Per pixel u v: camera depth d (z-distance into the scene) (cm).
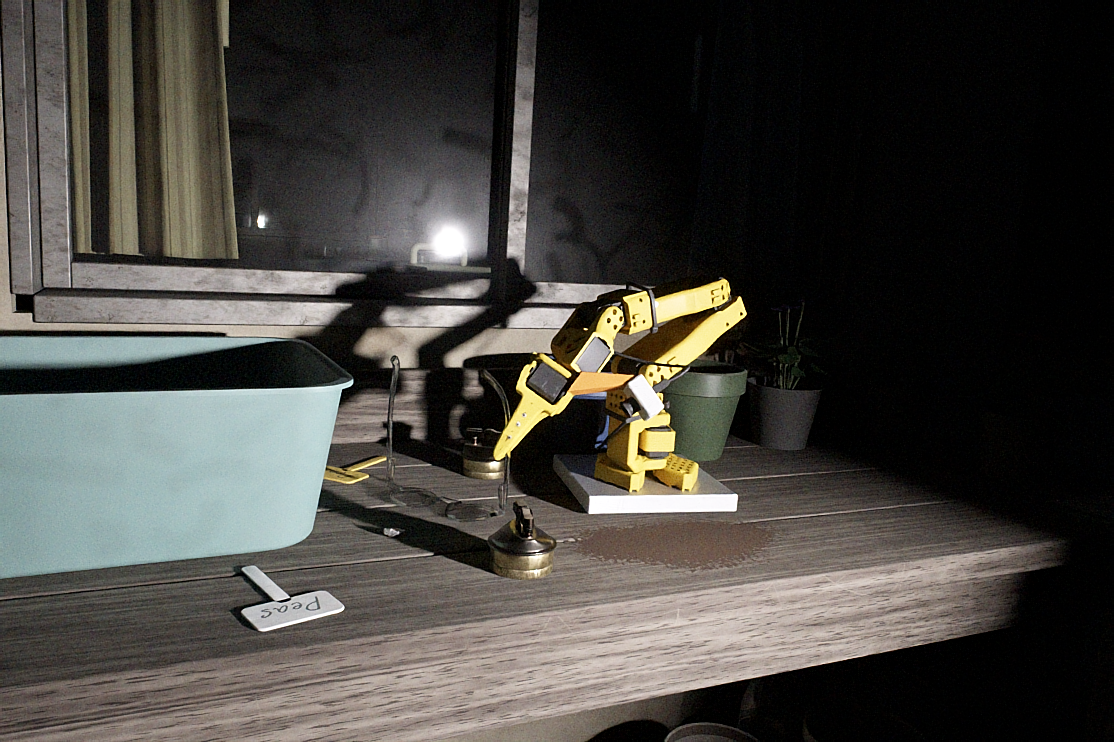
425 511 79.8
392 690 60.2
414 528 75.1
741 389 103.9
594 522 79.7
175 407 60.9
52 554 60.3
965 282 145.8
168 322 94.8
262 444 64.5
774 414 112.4
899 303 140.3
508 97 111.3
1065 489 102.6
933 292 143.1
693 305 81.6
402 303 106.0
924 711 160.3
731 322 85.1
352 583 62.8
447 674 61.8
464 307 108.8
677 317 87.0
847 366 133.7
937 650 158.9
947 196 140.8
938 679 160.4
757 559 72.8
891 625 80.5
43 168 92.4
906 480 101.8
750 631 73.3
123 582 60.6
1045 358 262.3
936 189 139.5
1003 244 148.1
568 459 93.9
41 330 90.2
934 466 109.5
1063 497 98.6
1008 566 80.1
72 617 54.9
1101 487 104.2
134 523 62.2
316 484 68.9
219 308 96.8
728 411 104.1
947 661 160.6
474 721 63.4
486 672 63.1
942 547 78.8
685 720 136.3
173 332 95.5
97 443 59.3
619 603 62.4
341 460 95.2
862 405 136.1
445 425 107.3
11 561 59.3
